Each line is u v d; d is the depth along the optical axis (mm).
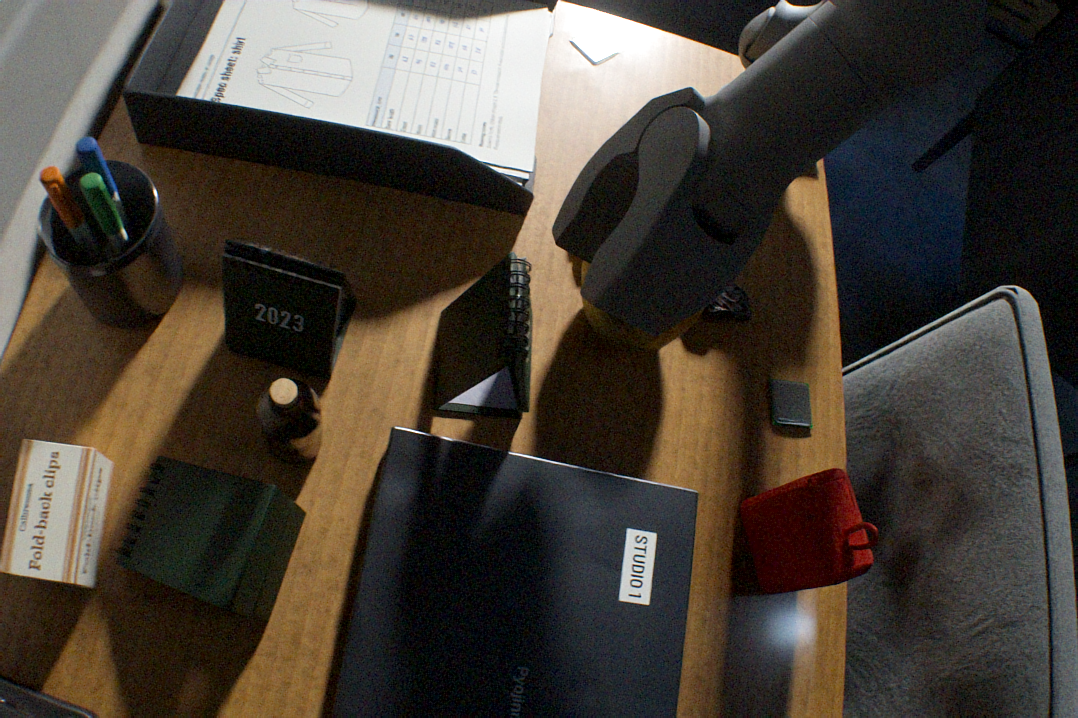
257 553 390
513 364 438
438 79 590
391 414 500
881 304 1644
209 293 498
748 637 503
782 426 575
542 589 458
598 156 417
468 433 509
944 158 1939
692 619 498
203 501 408
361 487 477
